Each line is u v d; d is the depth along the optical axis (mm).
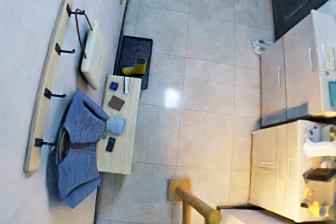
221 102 2420
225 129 2369
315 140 1590
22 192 597
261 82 2535
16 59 501
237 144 2356
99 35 1095
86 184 1116
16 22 472
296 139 1618
